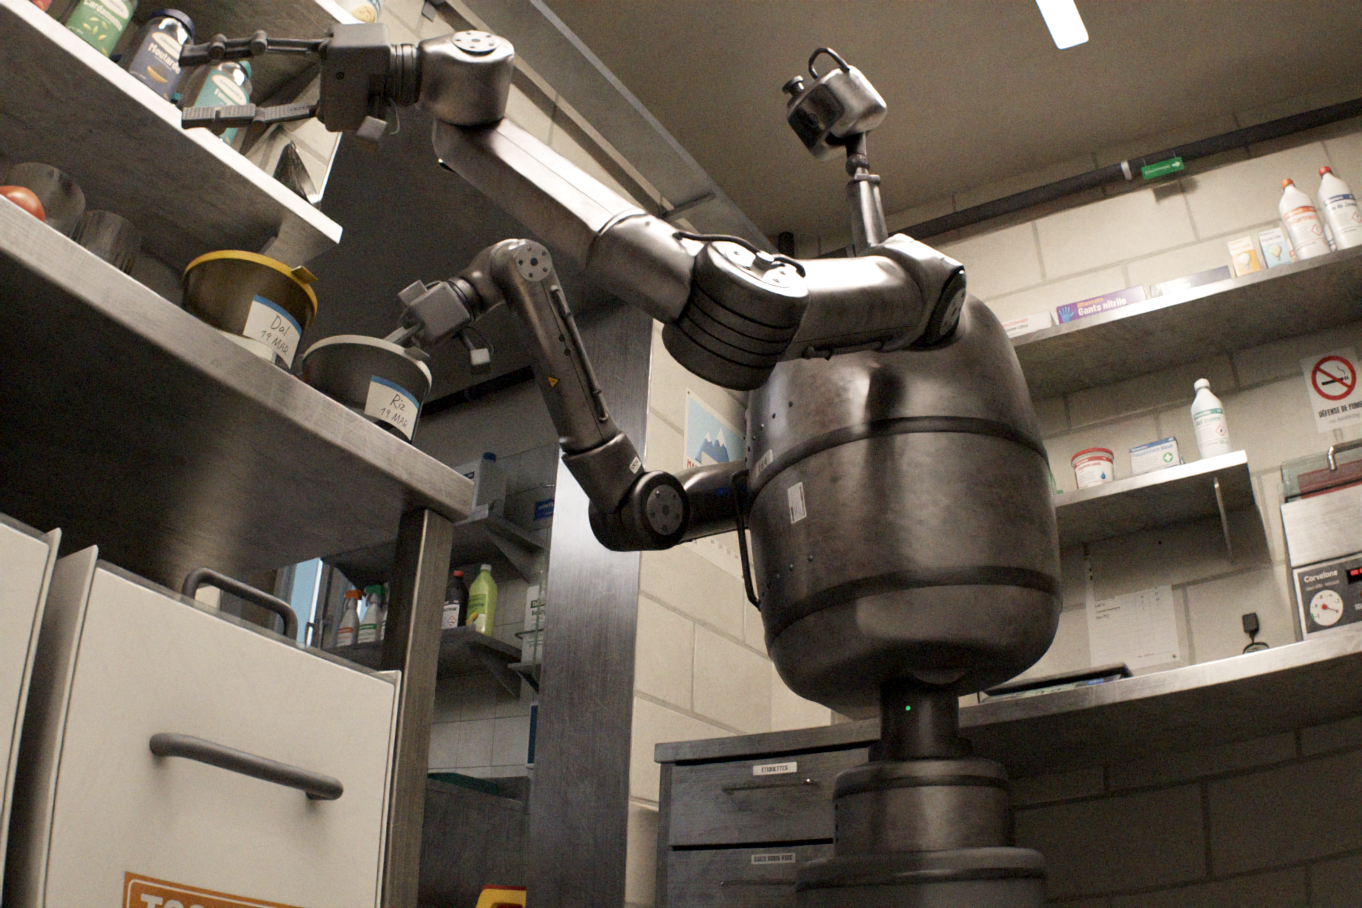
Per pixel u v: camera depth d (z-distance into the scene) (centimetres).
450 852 262.8
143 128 111.5
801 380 124.9
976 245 286.1
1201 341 226.2
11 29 93.7
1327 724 185.0
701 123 277.0
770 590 123.6
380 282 345.7
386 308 359.7
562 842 208.5
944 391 118.5
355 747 77.1
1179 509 215.6
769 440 127.3
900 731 117.3
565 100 234.8
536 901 205.7
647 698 219.1
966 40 243.7
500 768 304.5
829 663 115.8
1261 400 221.8
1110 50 240.6
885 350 111.7
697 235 87.0
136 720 61.0
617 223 86.8
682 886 187.1
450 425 383.4
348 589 408.4
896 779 109.2
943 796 107.3
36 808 54.0
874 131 276.5
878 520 112.8
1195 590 214.8
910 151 282.7
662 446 247.0
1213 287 209.8
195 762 64.2
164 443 84.0
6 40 95.1
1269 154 242.7
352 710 77.9
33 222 61.1
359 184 300.1
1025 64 248.9
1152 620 218.1
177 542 105.6
